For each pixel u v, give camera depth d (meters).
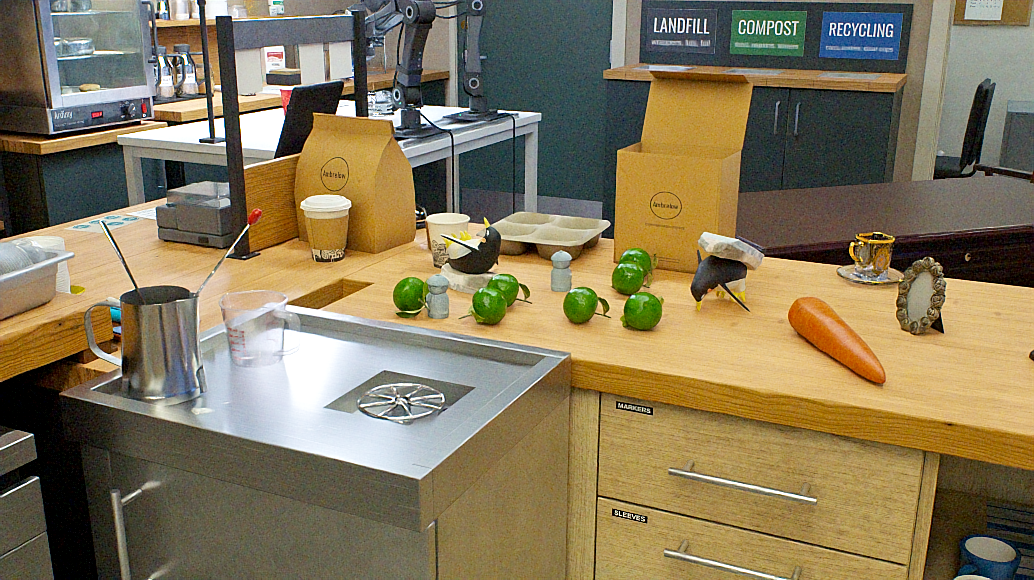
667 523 1.460
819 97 4.209
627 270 1.692
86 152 3.400
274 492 1.144
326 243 1.888
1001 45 6.054
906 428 1.254
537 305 1.662
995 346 1.486
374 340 1.507
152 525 1.281
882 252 1.773
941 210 2.794
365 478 1.080
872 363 1.339
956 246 2.604
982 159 6.266
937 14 4.354
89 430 1.253
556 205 5.390
